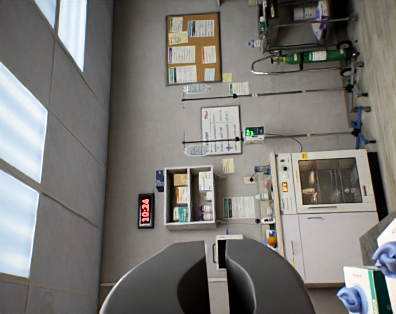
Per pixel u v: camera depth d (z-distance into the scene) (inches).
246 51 195.27
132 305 5.69
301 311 5.33
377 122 156.13
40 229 123.18
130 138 186.20
